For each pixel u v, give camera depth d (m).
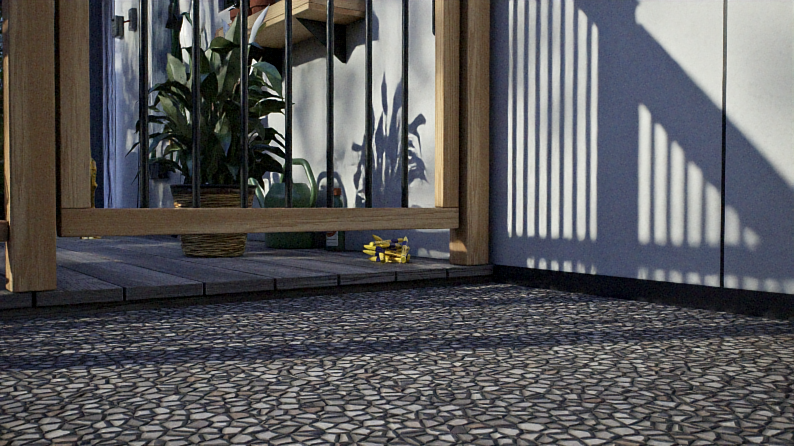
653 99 1.479
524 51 1.768
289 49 1.554
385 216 1.688
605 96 1.575
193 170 1.448
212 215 1.457
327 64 1.612
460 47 1.814
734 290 1.343
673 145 1.444
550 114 1.703
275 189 2.491
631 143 1.523
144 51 1.386
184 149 2.101
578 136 1.637
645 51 1.493
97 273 1.602
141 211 1.380
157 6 3.826
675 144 1.440
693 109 1.407
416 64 2.117
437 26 1.789
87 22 1.319
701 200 1.396
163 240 2.991
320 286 1.577
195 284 1.423
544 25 1.715
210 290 1.440
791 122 1.258
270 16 2.427
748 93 1.319
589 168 1.613
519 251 1.790
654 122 1.478
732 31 1.342
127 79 4.483
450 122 1.788
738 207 1.337
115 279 1.479
